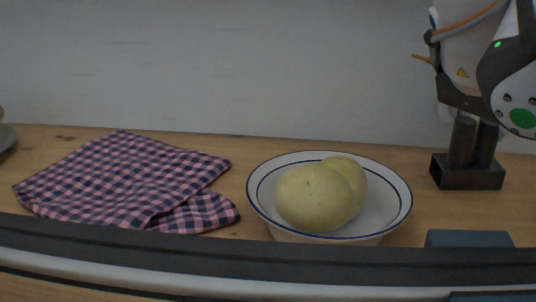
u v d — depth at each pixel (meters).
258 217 0.531
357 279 0.285
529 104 0.306
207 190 0.575
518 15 0.315
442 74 0.519
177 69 0.688
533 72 0.290
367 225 0.504
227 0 0.637
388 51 0.654
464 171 0.582
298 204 0.415
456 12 0.390
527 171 0.651
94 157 0.634
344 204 0.424
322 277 0.287
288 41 0.659
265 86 0.692
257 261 0.300
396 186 0.518
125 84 0.704
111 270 0.290
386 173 0.540
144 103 0.717
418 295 0.283
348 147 0.701
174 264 0.293
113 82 0.704
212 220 0.499
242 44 0.665
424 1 0.617
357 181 0.482
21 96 0.725
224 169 0.614
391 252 0.310
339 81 0.681
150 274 0.288
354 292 0.284
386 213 0.507
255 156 0.665
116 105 0.721
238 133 0.730
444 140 0.710
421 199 0.575
